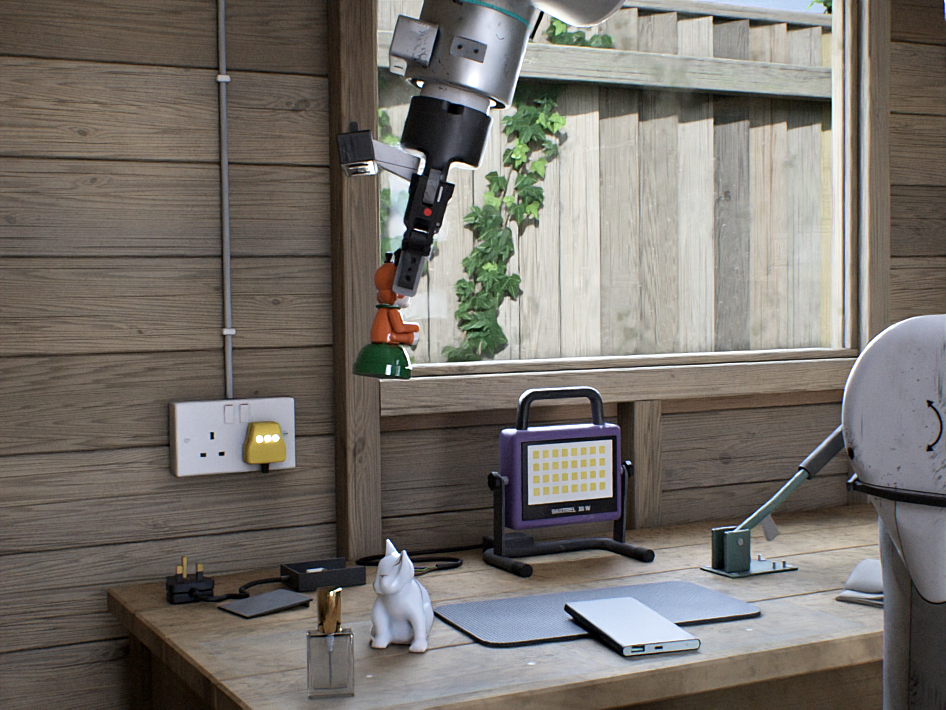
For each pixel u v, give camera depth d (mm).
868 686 1323
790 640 1269
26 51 1513
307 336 1679
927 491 733
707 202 2912
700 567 1589
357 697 1108
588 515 1645
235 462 1610
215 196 1618
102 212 1558
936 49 2145
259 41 1636
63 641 1557
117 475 1578
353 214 1653
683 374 1888
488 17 1159
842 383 2023
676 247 2876
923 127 2138
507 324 2699
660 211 2861
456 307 2647
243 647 1268
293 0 1654
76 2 1536
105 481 1572
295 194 1664
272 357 1659
